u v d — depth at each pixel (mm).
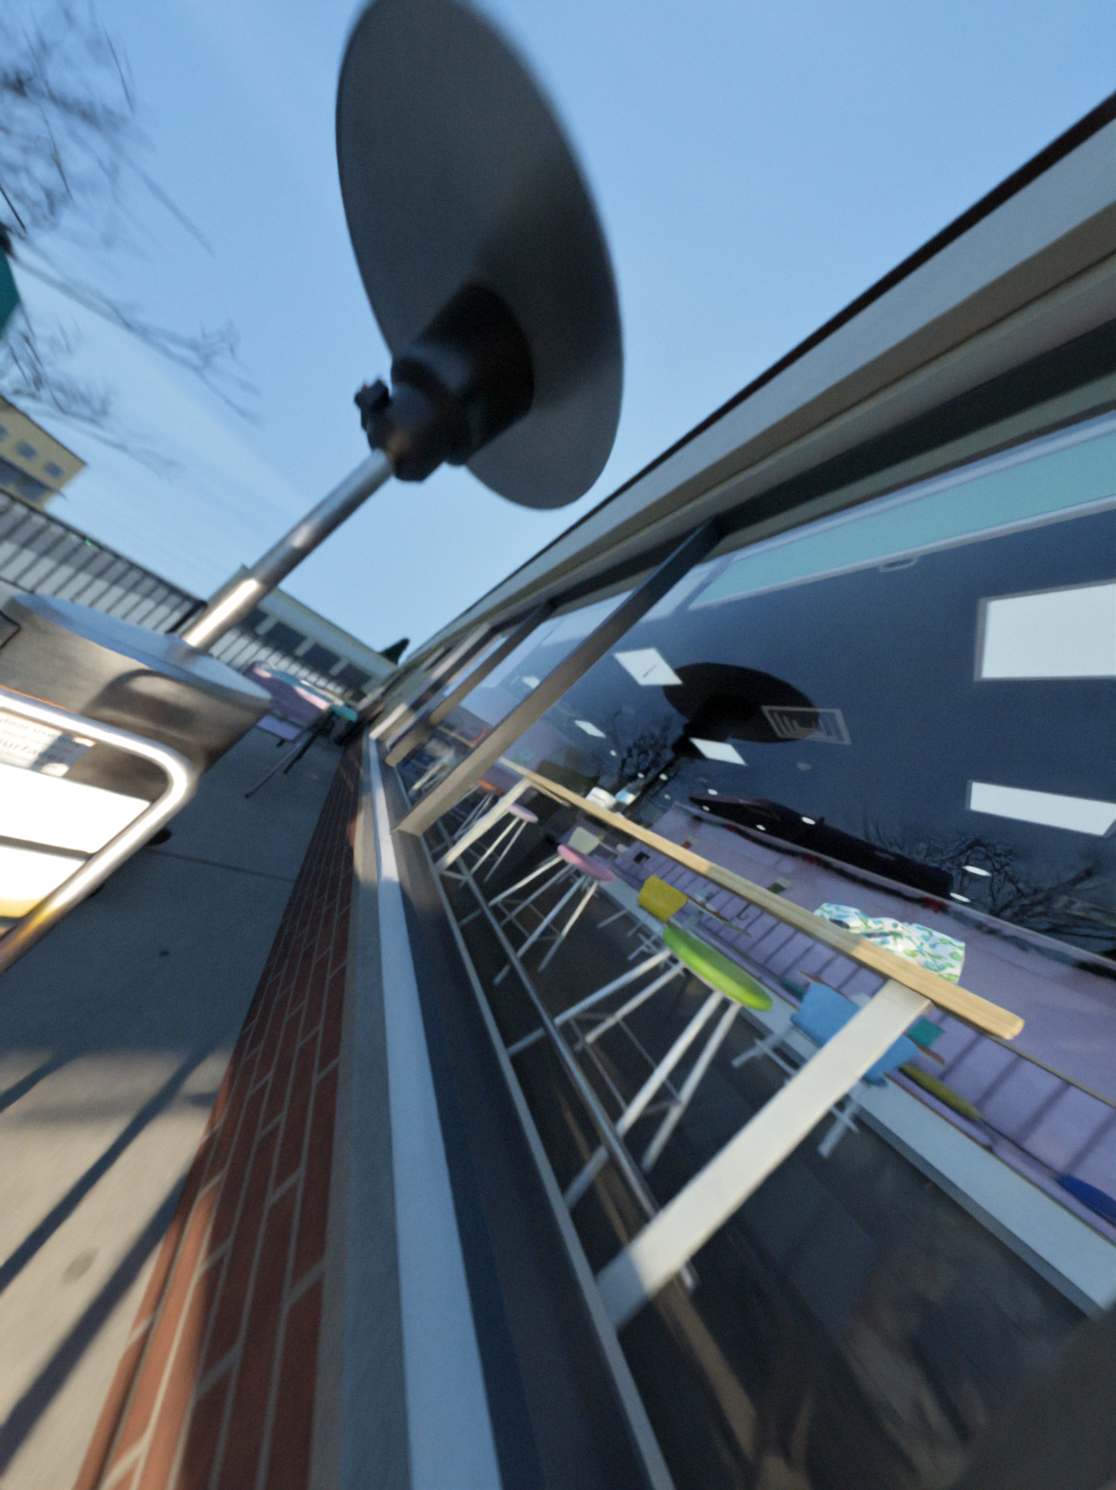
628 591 2171
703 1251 839
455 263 760
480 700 7057
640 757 6761
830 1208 1222
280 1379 271
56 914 240
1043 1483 160
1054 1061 2112
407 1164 375
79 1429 342
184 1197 494
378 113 592
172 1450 287
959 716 1920
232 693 792
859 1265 1054
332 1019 554
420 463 839
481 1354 280
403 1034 522
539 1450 235
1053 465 733
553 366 846
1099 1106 1913
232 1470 253
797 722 2805
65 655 614
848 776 3176
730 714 3274
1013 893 3604
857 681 2076
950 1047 2321
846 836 4695
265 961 937
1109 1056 2019
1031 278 691
